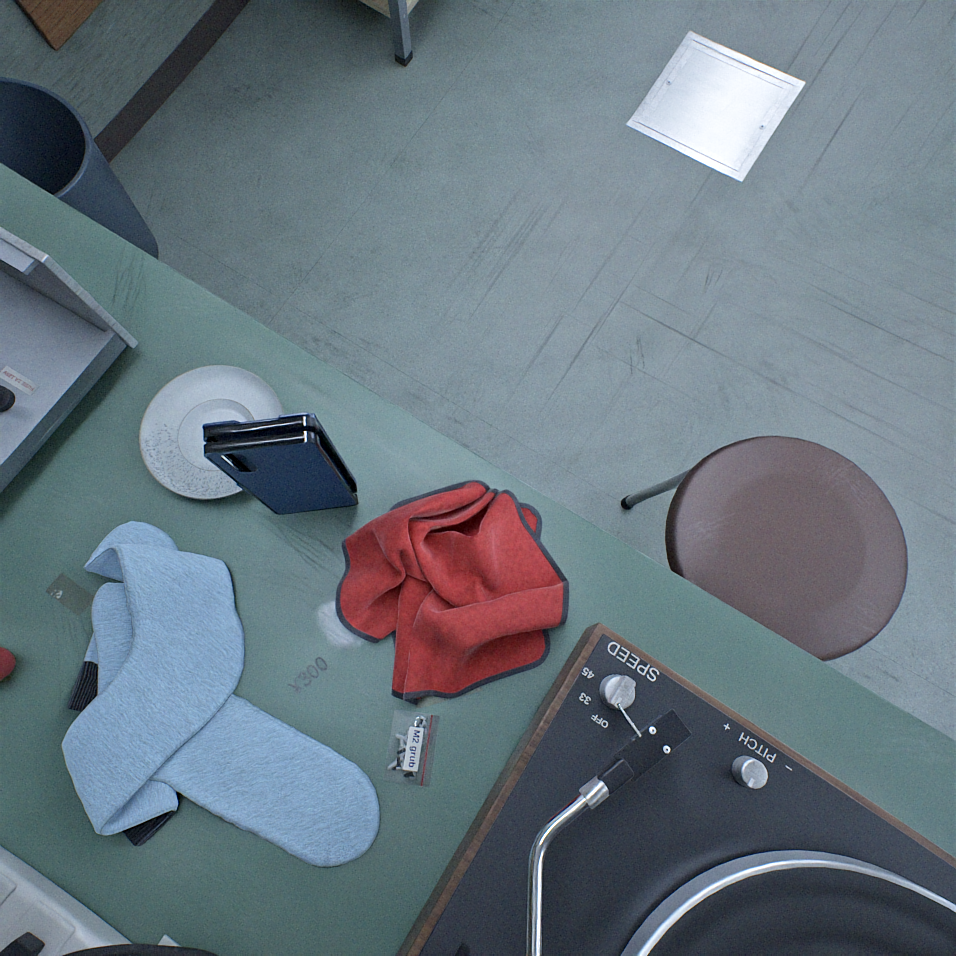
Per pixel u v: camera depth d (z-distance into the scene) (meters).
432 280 1.494
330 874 0.497
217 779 0.506
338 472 0.532
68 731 0.505
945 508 1.347
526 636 0.538
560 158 1.576
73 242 0.640
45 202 0.651
